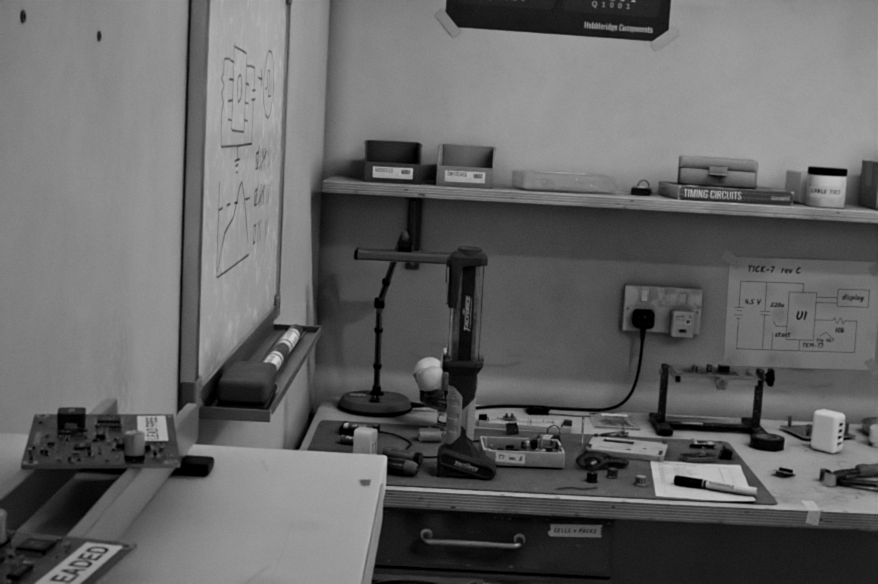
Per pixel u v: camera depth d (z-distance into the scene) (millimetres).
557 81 2468
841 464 2214
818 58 2459
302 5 2021
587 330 2530
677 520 1939
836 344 2529
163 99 1095
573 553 1975
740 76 2465
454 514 1968
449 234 2507
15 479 495
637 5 2448
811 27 2452
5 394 734
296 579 476
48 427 569
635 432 2369
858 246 2506
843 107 2471
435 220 2504
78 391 884
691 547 2587
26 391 772
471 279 1969
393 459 2002
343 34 2458
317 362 2541
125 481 502
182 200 1197
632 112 2475
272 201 1717
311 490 587
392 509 1968
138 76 1004
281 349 1535
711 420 2497
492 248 2510
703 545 2586
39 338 792
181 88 1165
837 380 2541
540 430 2343
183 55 1165
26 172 750
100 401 944
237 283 1465
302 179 2154
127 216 995
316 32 2241
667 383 2389
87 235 887
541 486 1983
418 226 2499
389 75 2468
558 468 2090
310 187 2283
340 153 2488
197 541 511
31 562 401
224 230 1361
